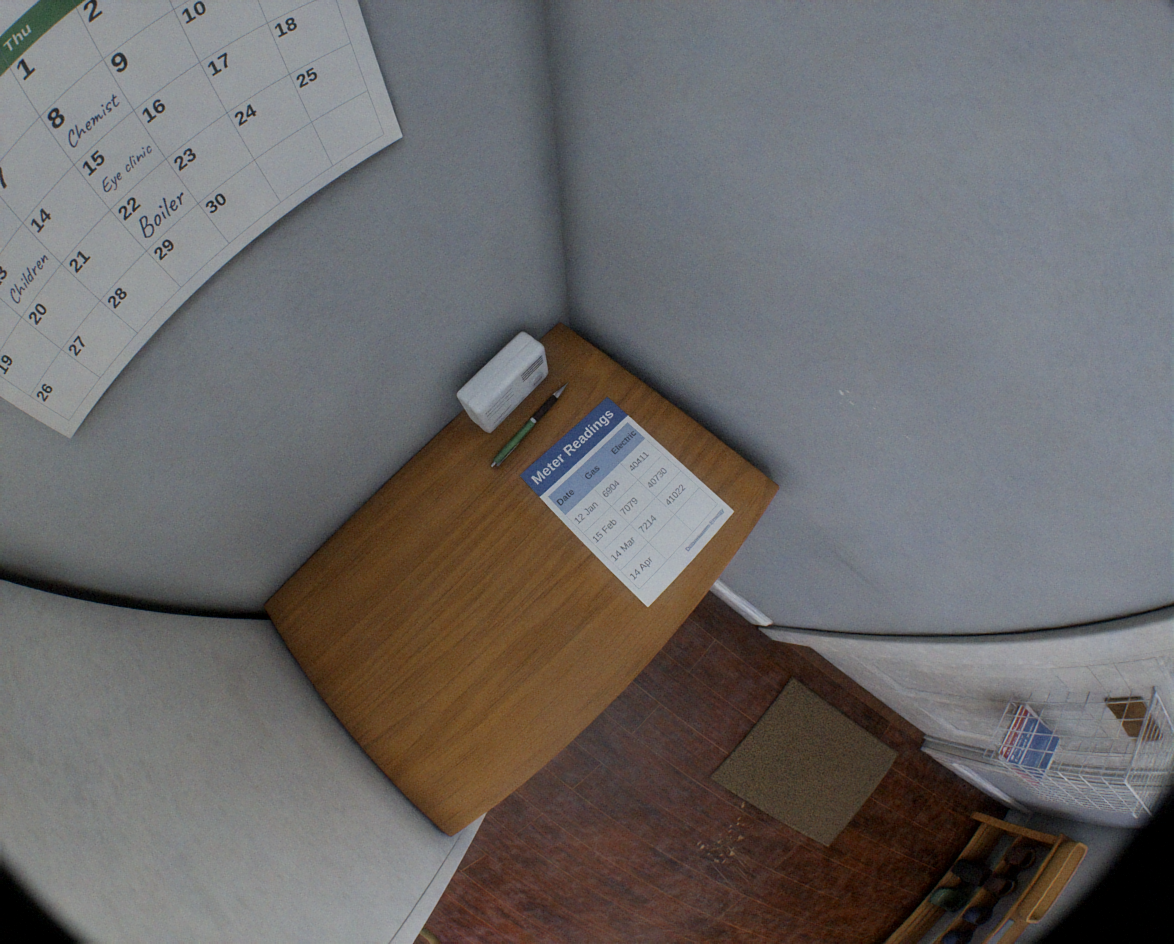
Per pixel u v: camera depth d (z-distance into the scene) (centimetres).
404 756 32.7
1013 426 18.1
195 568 29.2
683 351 45.2
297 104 16.8
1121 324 8.4
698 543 42.7
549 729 34.3
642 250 38.3
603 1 20.7
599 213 38.8
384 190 25.9
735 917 52.7
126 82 8.8
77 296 12.0
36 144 6.5
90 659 13.6
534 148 34.0
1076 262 9.8
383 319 33.6
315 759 26.7
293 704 31.5
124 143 10.5
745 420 45.1
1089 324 10.4
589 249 44.4
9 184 6.1
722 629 105.9
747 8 15.5
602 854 73.2
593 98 28.4
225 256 18.9
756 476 45.7
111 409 17.0
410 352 38.9
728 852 68.5
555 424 50.9
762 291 30.8
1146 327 6.8
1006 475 20.2
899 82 12.8
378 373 37.0
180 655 23.3
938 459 25.8
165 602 27.2
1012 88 8.2
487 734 34.2
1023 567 21.4
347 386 34.7
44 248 9.3
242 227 18.8
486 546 44.3
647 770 87.0
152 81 9.9
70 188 9.2
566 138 33.9
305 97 16.8
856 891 46.6
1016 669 30.7
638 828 77.2
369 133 21.4
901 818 59.4
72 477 15.5
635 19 20.5
